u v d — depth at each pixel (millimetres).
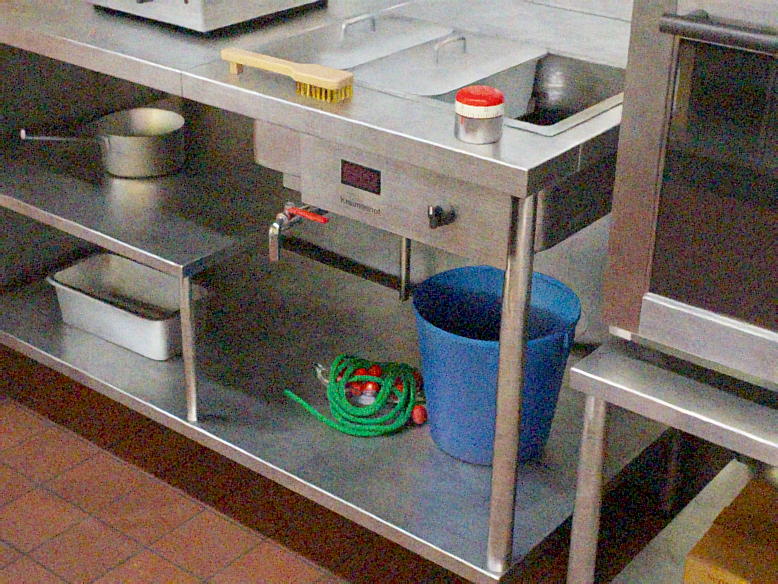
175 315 2361
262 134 1987
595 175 1790
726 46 1418
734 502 1925
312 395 2306
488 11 2199
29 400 2750
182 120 2465
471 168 1588
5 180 2394
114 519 2381
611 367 1652
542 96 2008
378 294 2671
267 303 2627
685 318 1568
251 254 2837
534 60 1933
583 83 1953
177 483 2486
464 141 1612
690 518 2104
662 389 1605
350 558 2289
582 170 1754
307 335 2507
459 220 1645
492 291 2222
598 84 1937
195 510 2409
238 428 2206
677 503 2387
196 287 2476
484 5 2236
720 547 1828
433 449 2156
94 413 2707
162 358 2403
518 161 1557
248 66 1892
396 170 1684
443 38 2011
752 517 1891
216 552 2299
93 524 2367
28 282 2722
